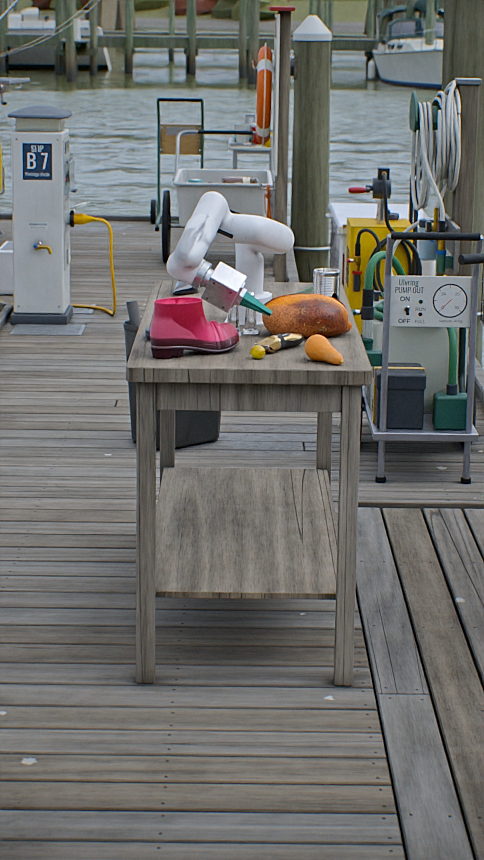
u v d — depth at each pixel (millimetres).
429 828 3800
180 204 11549
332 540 5036
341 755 4163
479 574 5506
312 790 3976
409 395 6505
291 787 3989
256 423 7439
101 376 8317
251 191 11520
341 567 4517
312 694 4529
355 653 4821
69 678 4607
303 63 12877
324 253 13196
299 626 5019
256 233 4726
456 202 7940
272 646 4870
